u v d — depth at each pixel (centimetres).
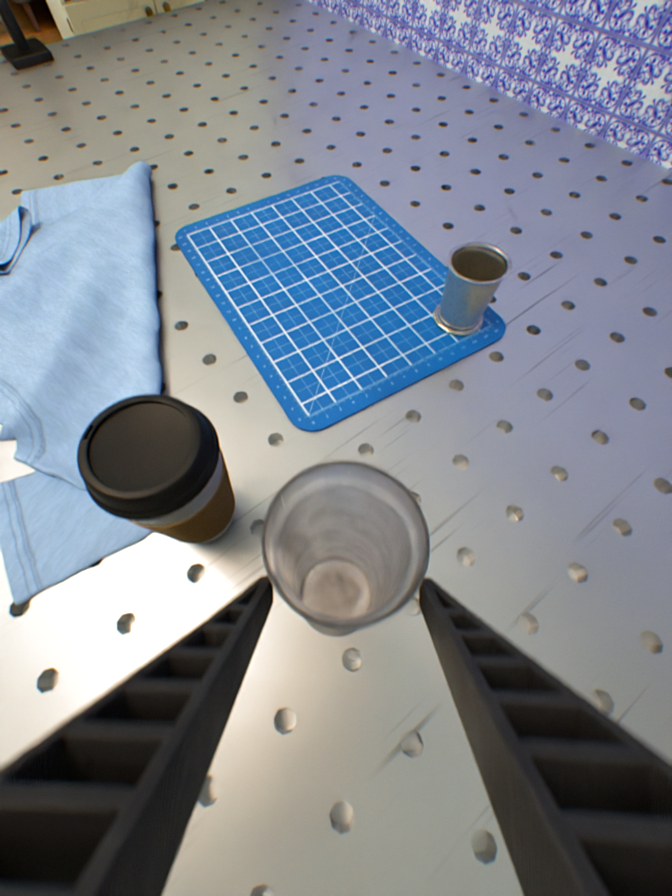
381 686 22.9
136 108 55.3
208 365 34.1
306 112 54.3
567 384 32.6
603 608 24.7
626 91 45.9
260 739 21.8
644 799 5.8
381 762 21.3
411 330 35.3
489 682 8.2
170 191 46.1
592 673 23.1
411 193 45.3
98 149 50.5
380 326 35.6
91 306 35.6
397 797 20.6
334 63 61.1
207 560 26.4
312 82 58.3
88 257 38.4
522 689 8.2
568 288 37.8
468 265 33.2
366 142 50.5
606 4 43.5
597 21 44.7
